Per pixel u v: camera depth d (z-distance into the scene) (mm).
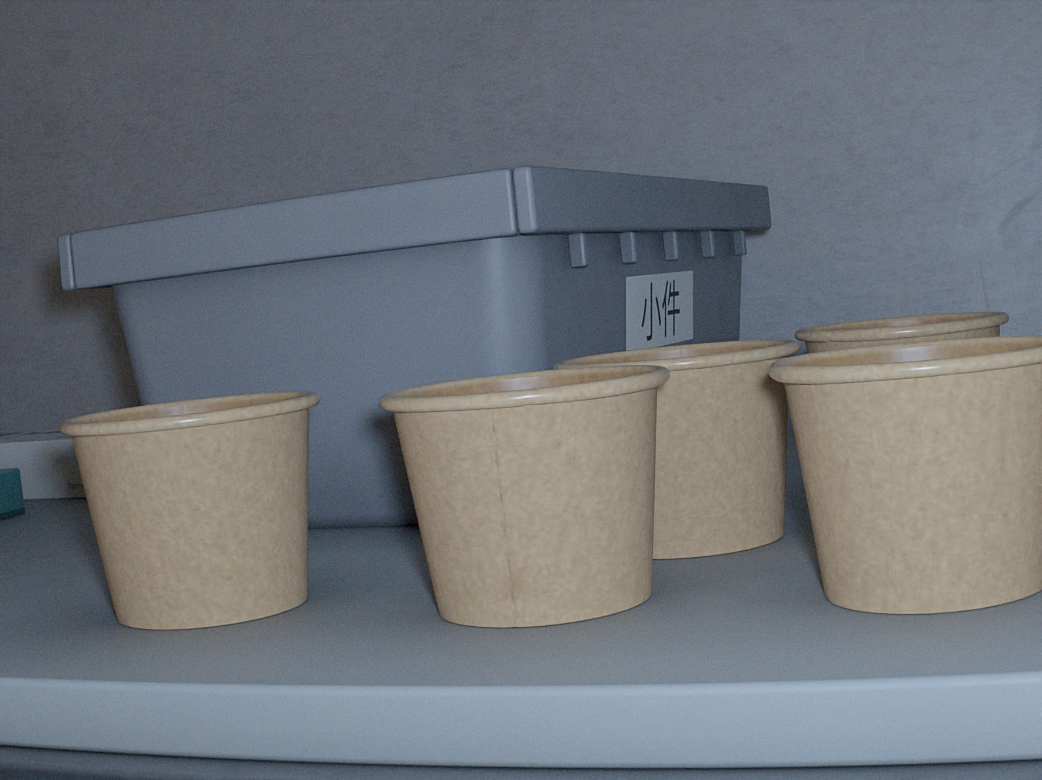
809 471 354
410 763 323
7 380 1123
